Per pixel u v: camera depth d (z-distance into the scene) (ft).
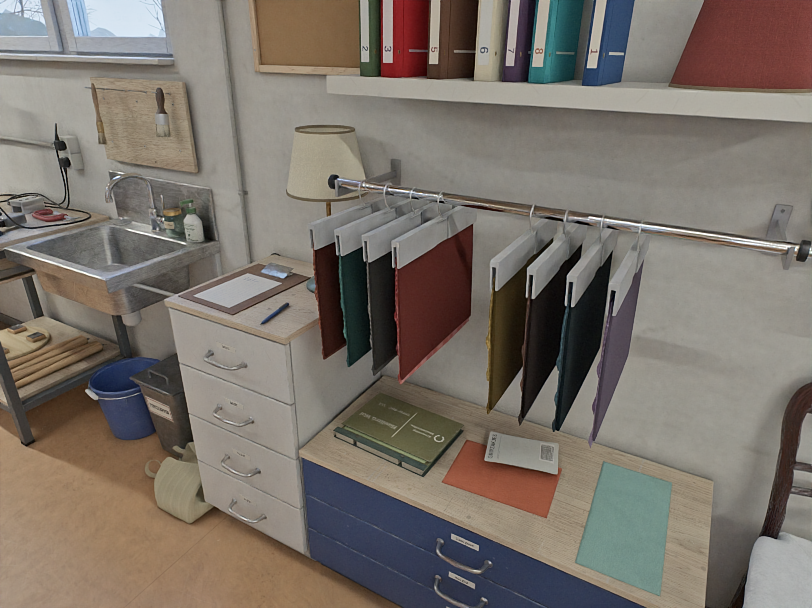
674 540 4.068
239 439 5.350
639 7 3.710
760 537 4.245
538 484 4.570
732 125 3.693
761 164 3.693
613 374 3.623
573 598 3.947
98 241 7.180
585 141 4.192
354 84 4.003
